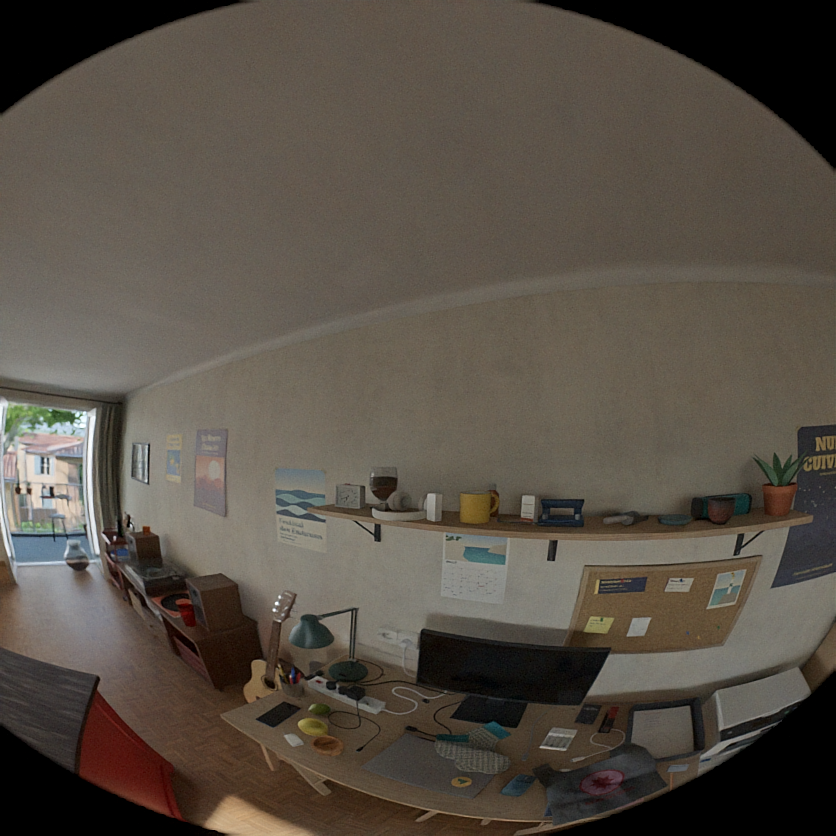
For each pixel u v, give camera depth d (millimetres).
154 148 289
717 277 583
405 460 1086
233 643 1219
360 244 775
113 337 1312
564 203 521
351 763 327
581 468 798
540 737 381
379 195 564
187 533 1846
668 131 175
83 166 247
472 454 971
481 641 670
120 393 2890
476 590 880
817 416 380
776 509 366
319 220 656
